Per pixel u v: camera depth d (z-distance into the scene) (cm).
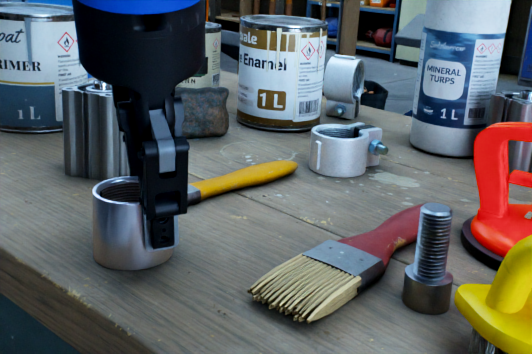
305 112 81.0
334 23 706.2
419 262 42.3
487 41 71.4
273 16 86.0
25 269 45.8
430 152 75.6
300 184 63.4
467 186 66.0
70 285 42.9
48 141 71.3
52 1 284.1
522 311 36.2
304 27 77.6
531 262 34.4
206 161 68.3
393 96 501.8
